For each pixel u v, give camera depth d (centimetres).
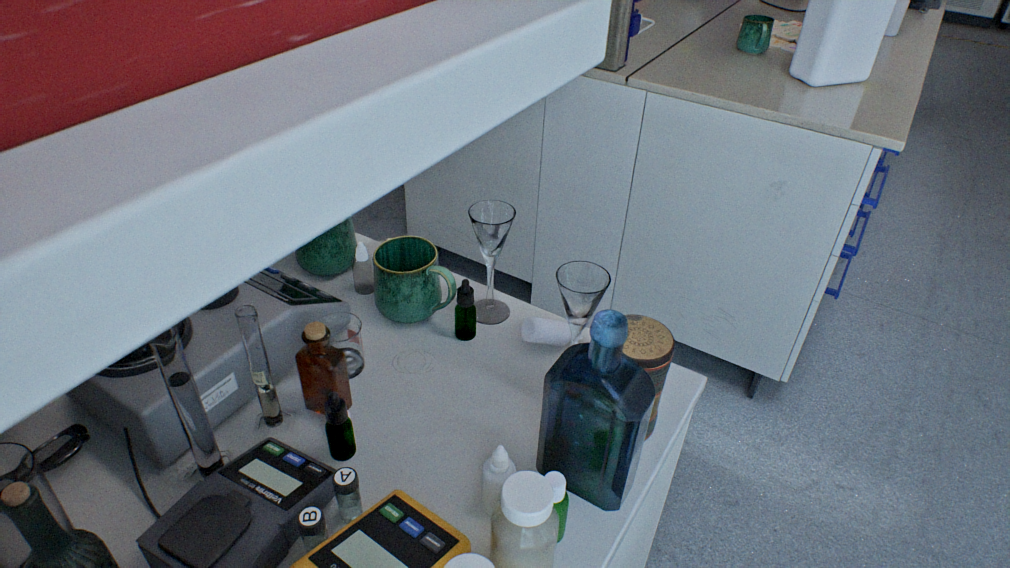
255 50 13.1
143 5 10.8
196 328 74.8
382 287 87.0
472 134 15.4
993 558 162.3
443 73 13.6
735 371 214.2
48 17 9.7
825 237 166.3
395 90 12.5
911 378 213.7
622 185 191.4
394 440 74.7
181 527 58.8
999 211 305.4
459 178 225.0
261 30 13.0
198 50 12.0
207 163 9.7
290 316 78.2
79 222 8.3
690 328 203.6
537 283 229.9
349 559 57.2
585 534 65.8
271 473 65.8
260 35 13.0
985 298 250.0
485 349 87.4
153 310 9.5
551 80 17.8
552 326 85.0
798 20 225.7
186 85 12.1
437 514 67.2
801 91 169.3
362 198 12.7
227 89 12.0
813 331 231.5
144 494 66.7
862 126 152.0
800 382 210.9
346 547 58.3
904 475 182.3
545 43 16.8
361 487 69.6
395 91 12.5
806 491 177.4
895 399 205.9
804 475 181.6
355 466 71.7
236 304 78.5
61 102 10.2
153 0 10.9
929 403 204.8
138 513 66.2
